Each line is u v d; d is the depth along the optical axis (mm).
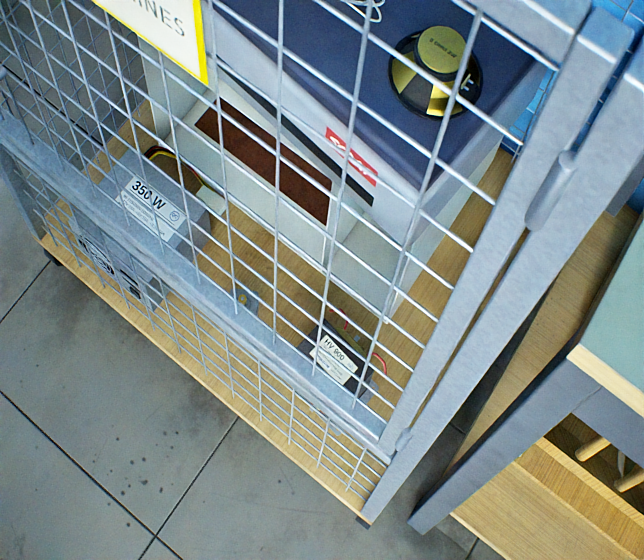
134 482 1197
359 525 1197
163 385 1253
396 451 813
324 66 874
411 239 929
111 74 1447
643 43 280
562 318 1105
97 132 1403
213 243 1215
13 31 1469
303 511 1199
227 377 1144
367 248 1226
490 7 297
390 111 859
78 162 1379
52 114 1410
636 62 277
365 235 1233
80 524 1169
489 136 925
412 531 1198
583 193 334
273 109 958
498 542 993
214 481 1206
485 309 462
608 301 509
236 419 1243
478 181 1267
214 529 1181
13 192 1078
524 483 1021
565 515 1010
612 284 514
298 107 910
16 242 1320
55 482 1188
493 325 468
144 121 1283
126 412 1234
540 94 1181
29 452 1201
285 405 1136
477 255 429
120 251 1108
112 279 1185
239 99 1012
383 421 773
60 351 1261
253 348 842
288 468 1220
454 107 857
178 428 1230
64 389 1240
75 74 651
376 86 869
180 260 845
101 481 1194
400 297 1149
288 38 884
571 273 1130
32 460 1197
